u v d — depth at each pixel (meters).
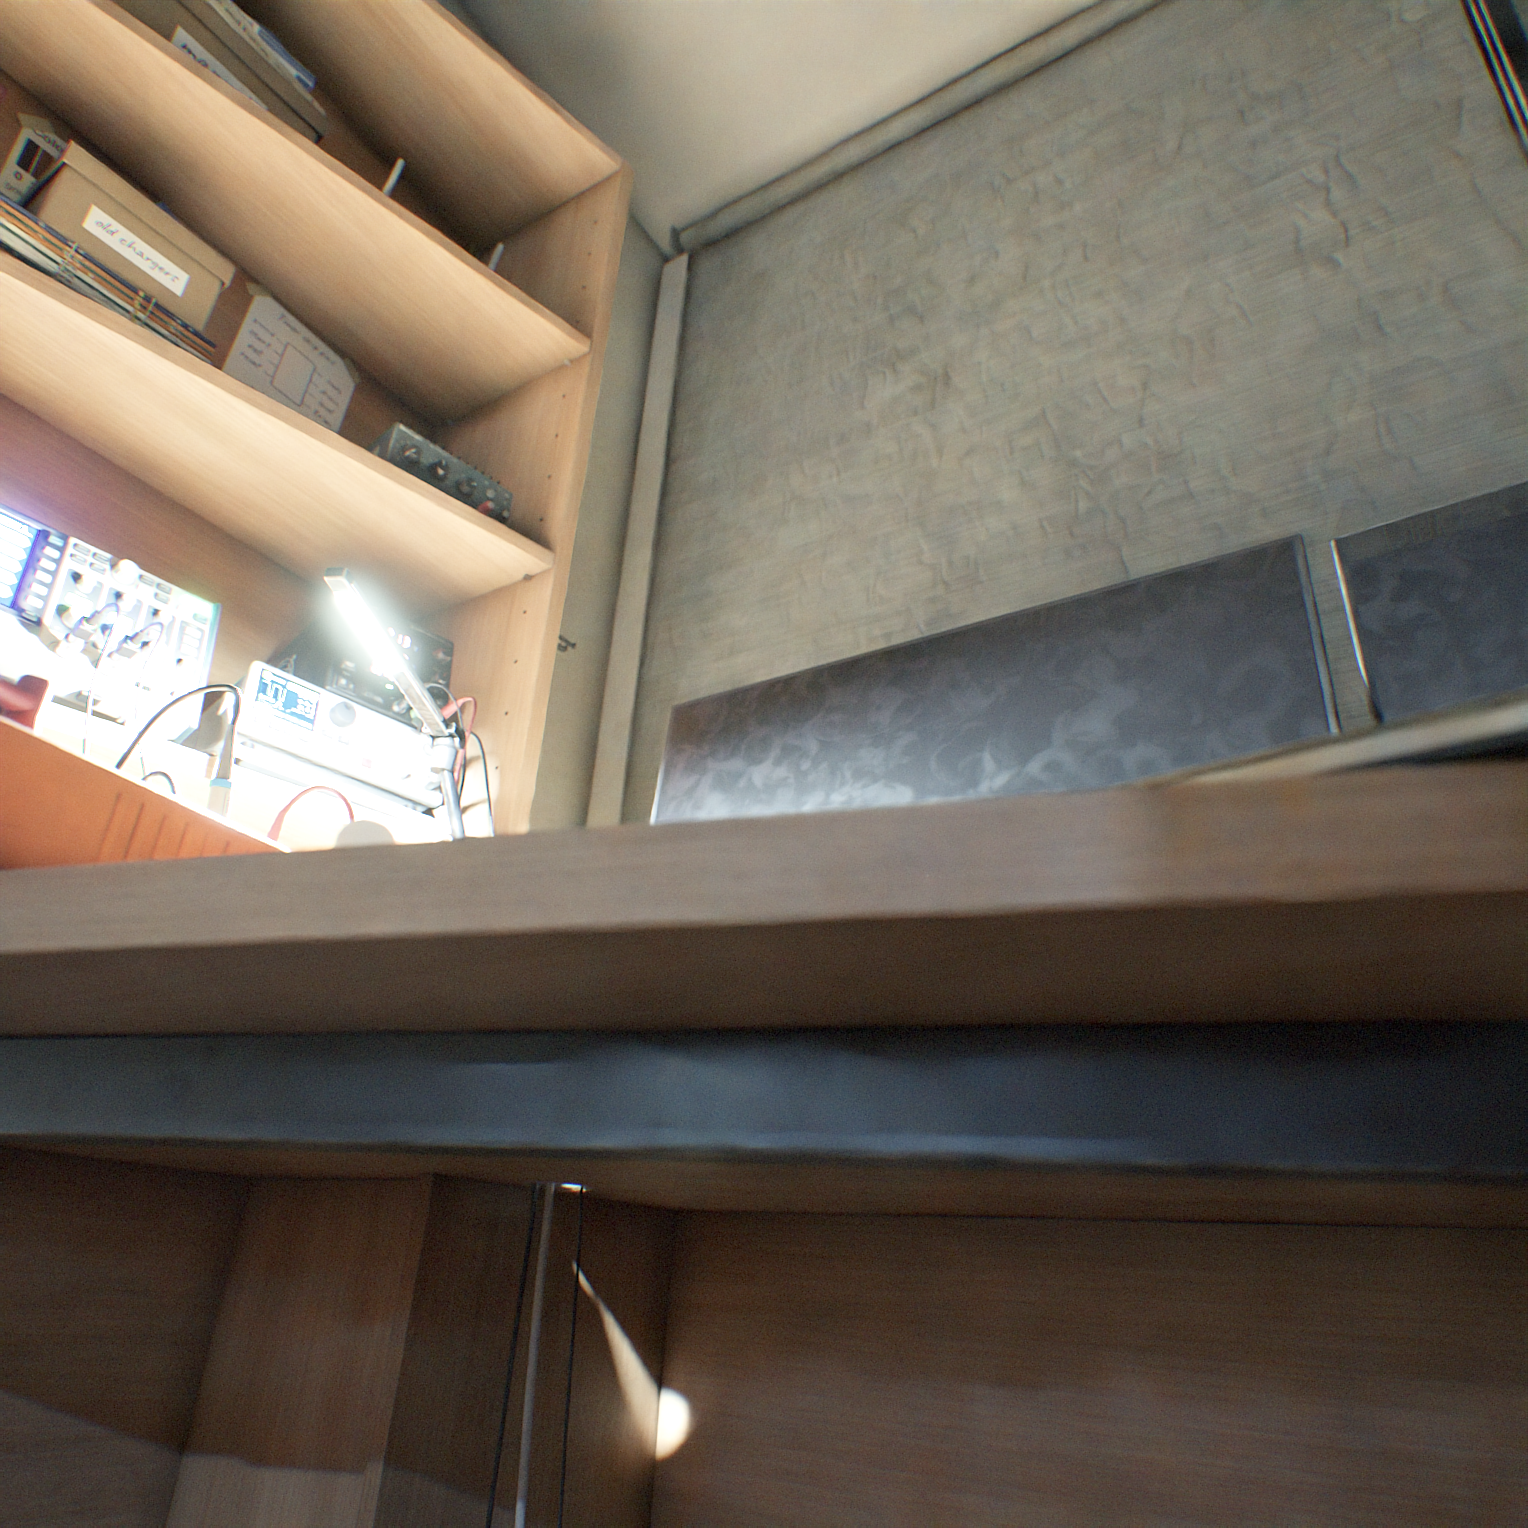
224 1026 0.364
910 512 1.497
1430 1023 0.261
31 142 1.073
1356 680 1.071
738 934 0.234
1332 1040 0.265
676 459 1.850
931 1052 0.294
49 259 0.921
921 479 1.513
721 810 0.952
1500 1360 0.716
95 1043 0.387
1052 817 0.215
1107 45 1.679
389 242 1.216
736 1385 0.995
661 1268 1.072
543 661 1.147
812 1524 0.910
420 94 1.419
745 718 0.994
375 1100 0.341
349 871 0.265
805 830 0.231
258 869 0.274
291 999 0.320
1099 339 1.440
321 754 0.948
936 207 1.746
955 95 1.786
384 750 1.002
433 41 1.357
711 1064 0.312
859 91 1.851
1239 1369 0.792
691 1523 0.966
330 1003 0.321
